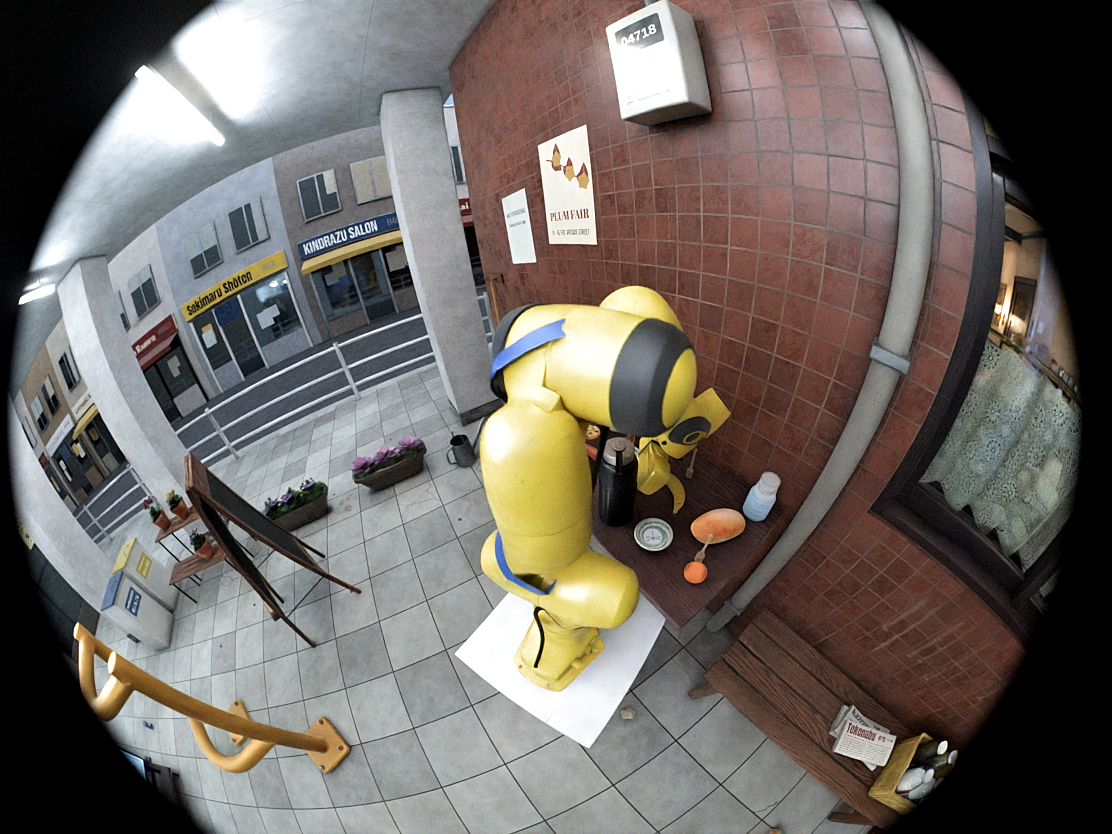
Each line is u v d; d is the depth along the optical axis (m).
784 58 0.170
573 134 0.720
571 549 0.301
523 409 0.257
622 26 0.289
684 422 0.546
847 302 0.371
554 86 0.640
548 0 0.364
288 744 0.461
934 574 0.255
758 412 0.663
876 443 0.396
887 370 0.303
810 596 0.621
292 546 1.184
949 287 0.169
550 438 0.239
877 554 0.413
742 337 0.626
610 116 0.582
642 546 0.654
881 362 0.308
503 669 0.554
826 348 0.449
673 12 0.200
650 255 0.755
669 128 0.484
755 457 0.714
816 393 0.503
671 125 0.474
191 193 0.833
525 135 0.894
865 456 0.426
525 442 0.235
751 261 0.519
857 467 0.449
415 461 2.103
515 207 1.204
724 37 0.215
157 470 1.142
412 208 1.618
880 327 0.327
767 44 0.168
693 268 0.659
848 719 0.307
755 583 0.742
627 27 0.284
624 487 0.644
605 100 0.555
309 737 0.581
